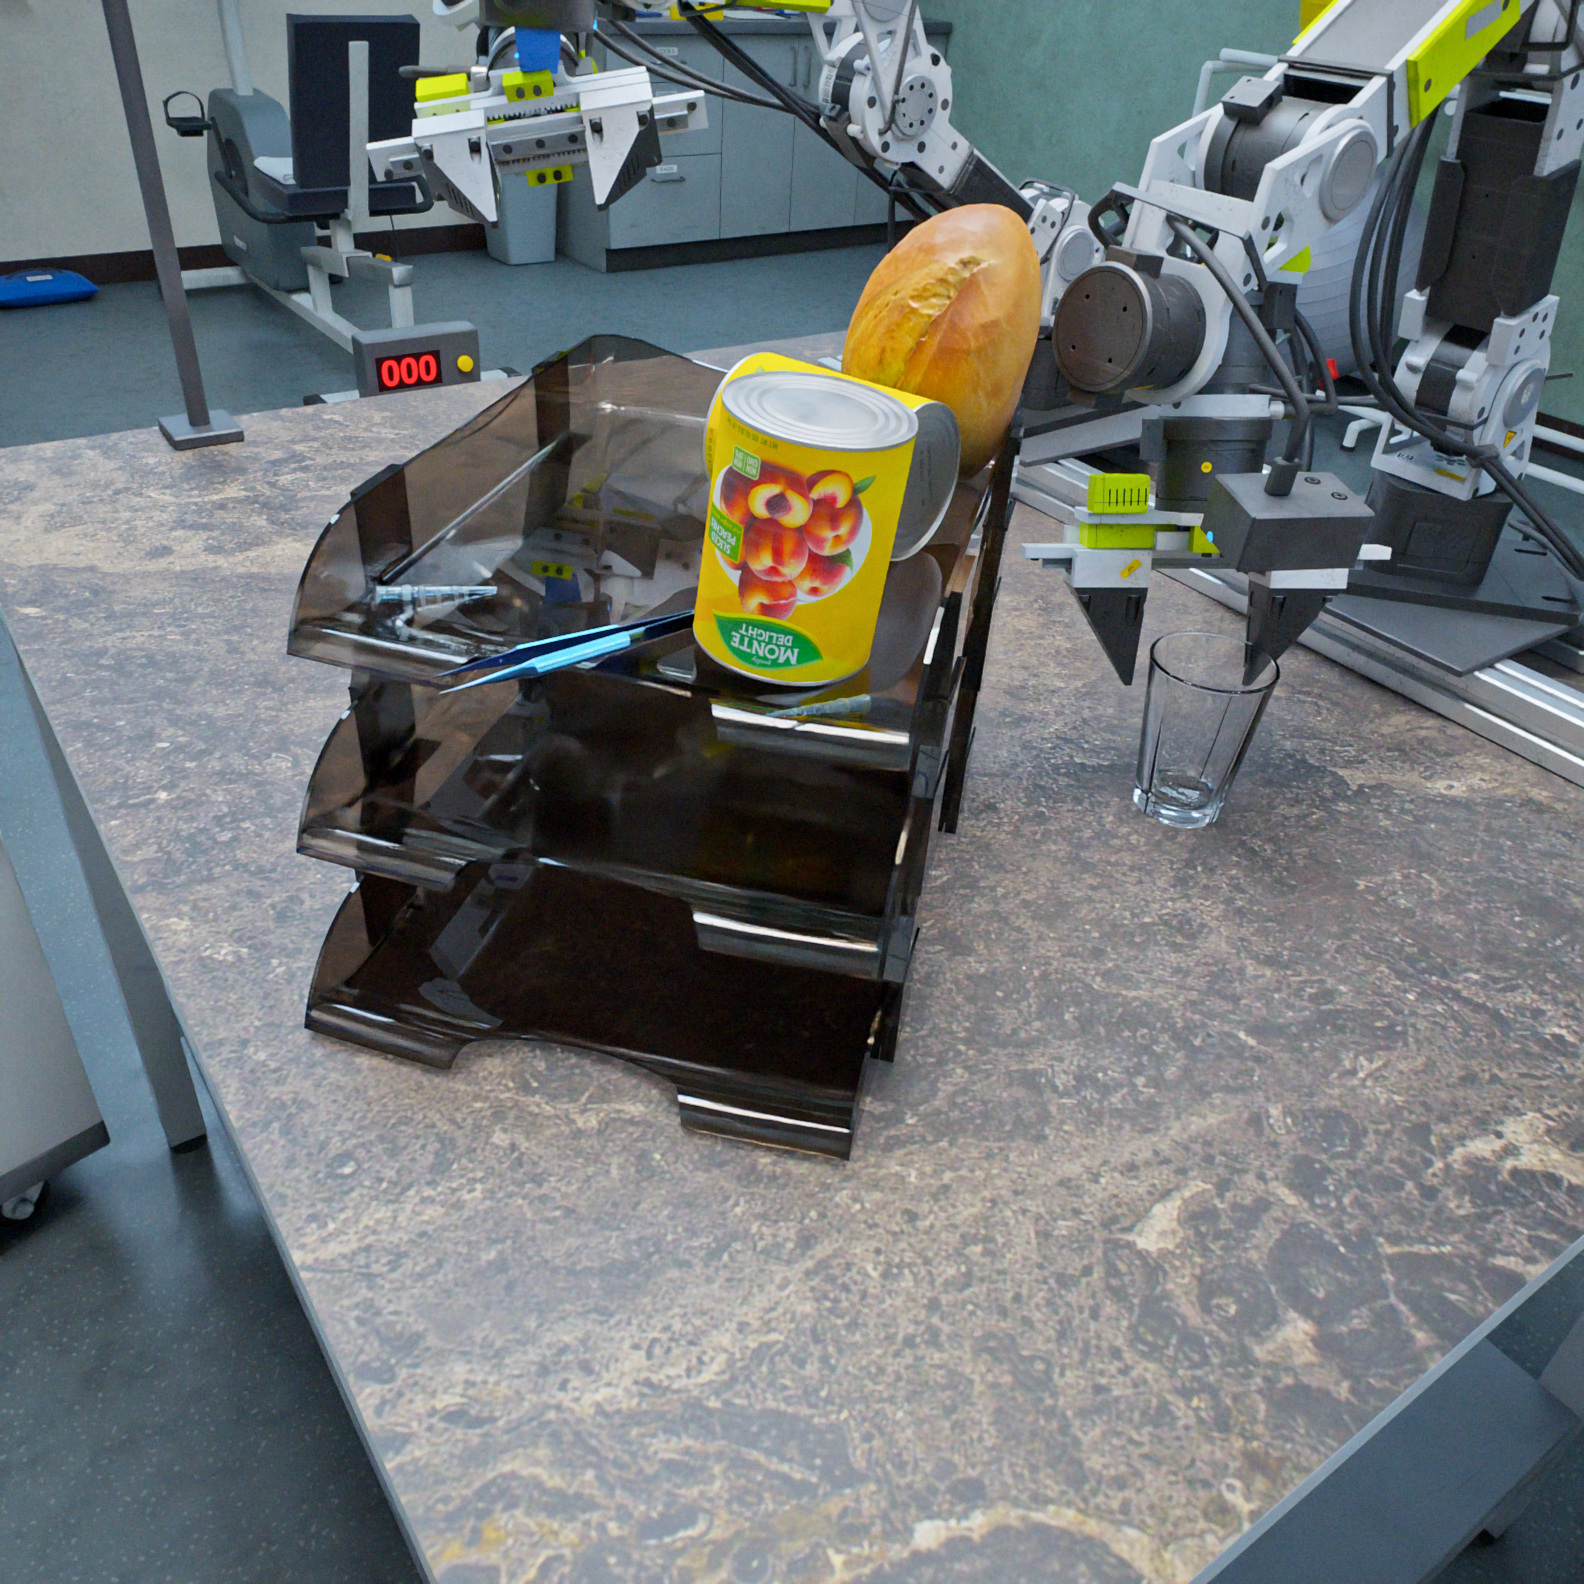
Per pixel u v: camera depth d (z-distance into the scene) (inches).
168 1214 59.71
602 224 198.45
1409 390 35.59
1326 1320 20.21
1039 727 34.17
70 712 32.05
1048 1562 17.03
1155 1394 19.04
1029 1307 20.09
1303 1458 18.38
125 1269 57.30
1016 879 28.82
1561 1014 26.26
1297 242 25.84
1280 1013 25.80
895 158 40.22
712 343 175.68
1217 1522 17.58
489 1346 19.04
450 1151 21.87
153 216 42.88
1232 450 27.89
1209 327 26.08
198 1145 62.74
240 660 34.57
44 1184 58.60
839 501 19.12
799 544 19.47
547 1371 18.78
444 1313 19.43
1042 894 28.44
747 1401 18.59
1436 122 158.98
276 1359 54.31
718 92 41.38
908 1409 18.63
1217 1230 21.47
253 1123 22.10
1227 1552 17.49
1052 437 47.19
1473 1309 20.53
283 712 32.62
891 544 20.58
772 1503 17.44
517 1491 17.37
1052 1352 19.49
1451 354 34.64
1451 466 37.06
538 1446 17.88
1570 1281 61.21
